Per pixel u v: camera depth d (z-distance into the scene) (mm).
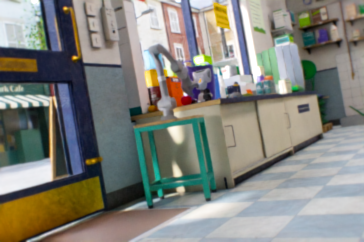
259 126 3336
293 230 1572
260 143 3296
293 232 1547
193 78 3218
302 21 6963
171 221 2066
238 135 2952
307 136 4440
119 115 2919
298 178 2652
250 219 1842
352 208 1736
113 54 2967
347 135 4951
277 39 5665
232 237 1617
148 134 2753
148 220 2159
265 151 3308
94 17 2854
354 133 5051
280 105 3812
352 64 6780
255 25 5700
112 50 2965
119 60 3016
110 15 2927
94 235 2028
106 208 2664
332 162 3071
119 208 2683
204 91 2820
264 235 1572
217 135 2724
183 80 2818
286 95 3969
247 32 5536
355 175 2429
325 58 6998
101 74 2824
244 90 3679
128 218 2293
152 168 3017
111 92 2884
